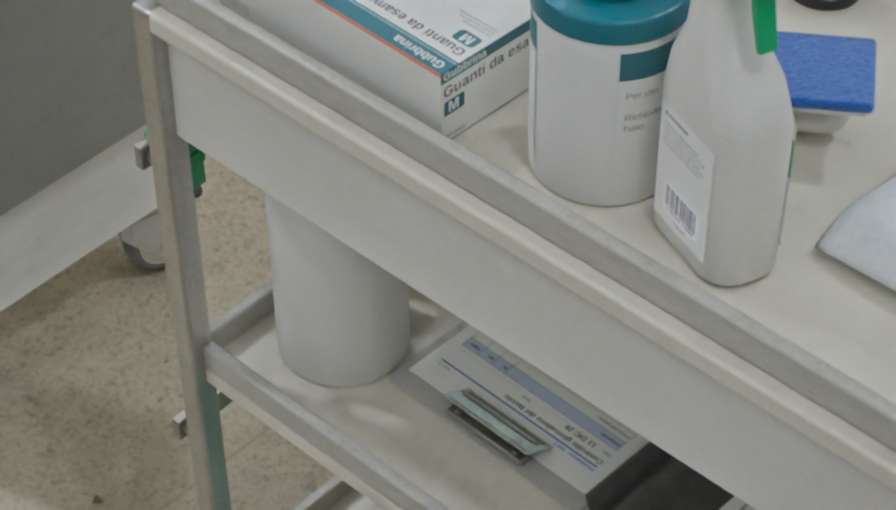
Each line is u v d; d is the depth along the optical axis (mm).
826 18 1618
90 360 2613
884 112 1537
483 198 1467
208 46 1599
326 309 1829
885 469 1295
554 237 1432
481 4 1524
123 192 2550
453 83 1483
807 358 1320
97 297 2693
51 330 2651
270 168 1647
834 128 1505
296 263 1804
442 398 1882
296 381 1902
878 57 1583
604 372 1475
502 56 1510
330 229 1632
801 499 1393
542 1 1370
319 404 1882
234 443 2513
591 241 1406
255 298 1939
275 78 1570
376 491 1811
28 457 2499
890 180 1463
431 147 1478
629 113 1404
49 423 2538
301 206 1644
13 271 2467
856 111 1450
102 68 2367
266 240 2767
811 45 1496
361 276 1807
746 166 1328
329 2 1527
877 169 1491
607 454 1831
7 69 2253
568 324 1475
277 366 1916
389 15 1515
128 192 2557
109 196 2534
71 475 2479
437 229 1528
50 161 2377
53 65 2305
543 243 1439
